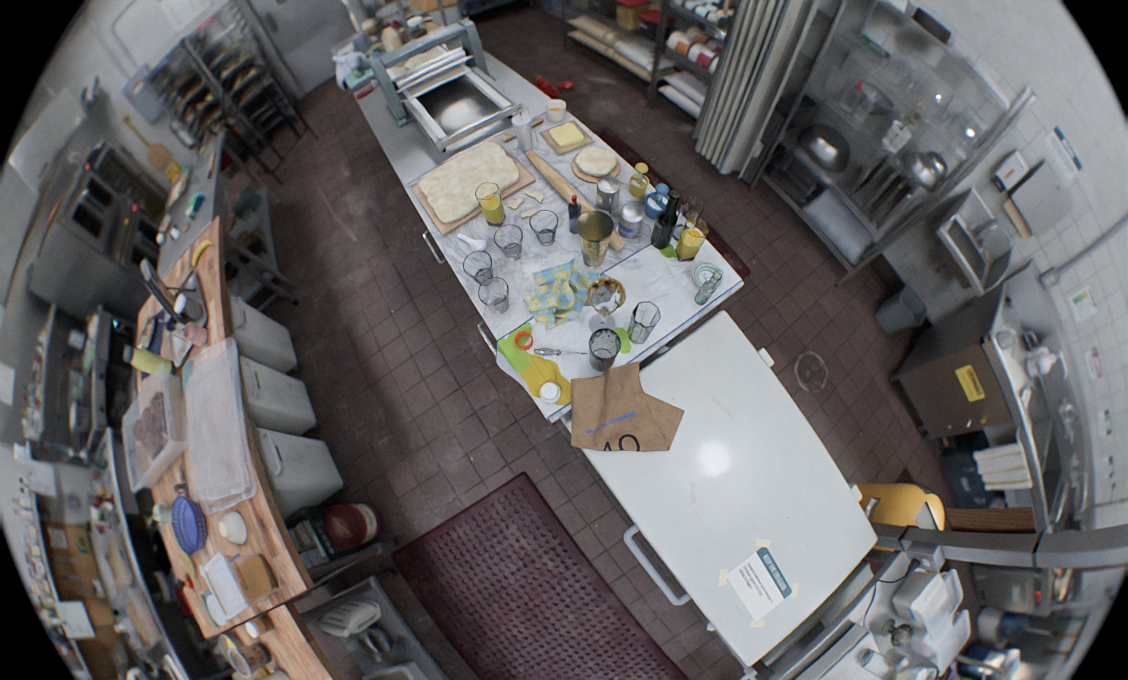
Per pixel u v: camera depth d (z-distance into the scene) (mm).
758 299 1966
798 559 799
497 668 1389
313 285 2085
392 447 1767
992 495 1214
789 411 930
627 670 1375
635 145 2343
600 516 1653
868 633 592
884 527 829
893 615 655
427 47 1073
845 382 1800
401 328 1967
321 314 2016
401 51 1046
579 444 911
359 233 2191
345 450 1761
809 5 895
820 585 766
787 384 1812
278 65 2359
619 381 948
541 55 2780
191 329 911
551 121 1233
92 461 792
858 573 898
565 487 1698
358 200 2287
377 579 1368
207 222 1225
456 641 1437
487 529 1628
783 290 1982
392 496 1688
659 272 1026
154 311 1075
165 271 1160
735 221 2132
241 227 2014
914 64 915
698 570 813
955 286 1432
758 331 1909
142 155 1672
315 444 1564
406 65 1284
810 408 1766
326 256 2151
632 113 2459
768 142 1825
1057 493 635
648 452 914
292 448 1359
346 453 1756
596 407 895
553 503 1676
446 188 1099
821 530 819
